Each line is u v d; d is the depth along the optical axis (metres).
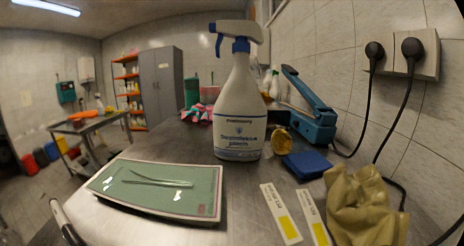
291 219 0.117
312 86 0.444
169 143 0.310
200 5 1.756
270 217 0.126
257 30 0.166
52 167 0.895
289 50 0.604
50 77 0.957
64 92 1.281
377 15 0.101
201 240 0.101
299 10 0.413
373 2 0.092
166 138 0.338
